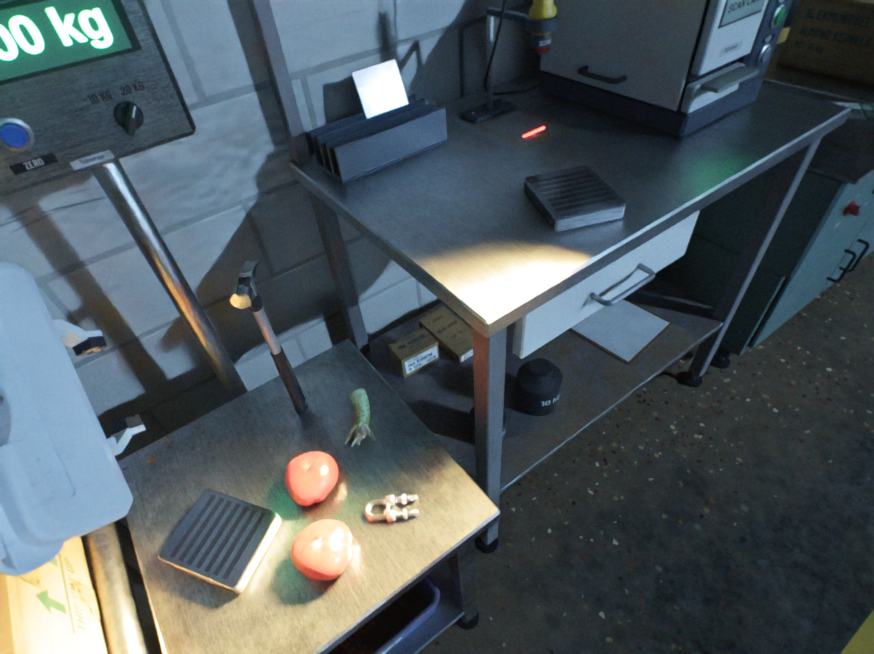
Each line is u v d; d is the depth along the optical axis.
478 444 0.985
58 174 0.633
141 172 0.936
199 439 0.922
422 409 1.316
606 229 0.796
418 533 0.762
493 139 1.057
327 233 1.160
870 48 1.385
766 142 0.946
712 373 1.683
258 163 1.056
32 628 0.562
